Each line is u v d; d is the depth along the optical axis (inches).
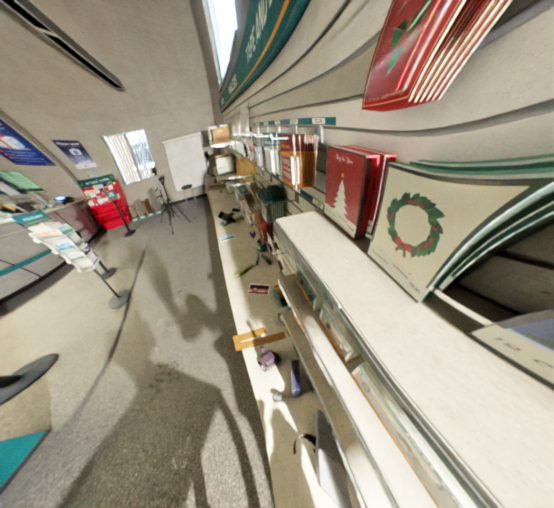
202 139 180.83
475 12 7.12
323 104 18.52
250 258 64.66
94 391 58.89
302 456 23.43
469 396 6.44
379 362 7.54
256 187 51.52
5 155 139.74
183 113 158.68
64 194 159.22
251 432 46.26
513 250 8.25
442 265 7.76
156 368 63.10
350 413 11.90
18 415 59.37
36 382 65.33
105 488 44.69
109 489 44.43
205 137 180.56
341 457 19.99
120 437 49.42
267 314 46.00
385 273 12.01
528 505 5.30
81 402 57.39
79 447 50.29
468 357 7.29
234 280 56.89
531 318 6.47
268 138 25.91
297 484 22.16
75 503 44.78
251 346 39.15
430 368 6.99
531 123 7.45
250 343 39.79
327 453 19.93
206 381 59.13
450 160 9.13
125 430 50.16
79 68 127.35
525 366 7.03
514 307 8.81
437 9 7.14
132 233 163.82
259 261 62.94
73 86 130.42
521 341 6.82
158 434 48.22
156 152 172.05
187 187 183.62
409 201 8.77
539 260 8.17
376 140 13.35
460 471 5.72
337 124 17.22
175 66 136.39
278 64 23.92
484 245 7.83
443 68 7.82
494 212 5.99
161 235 153.71
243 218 88.96
